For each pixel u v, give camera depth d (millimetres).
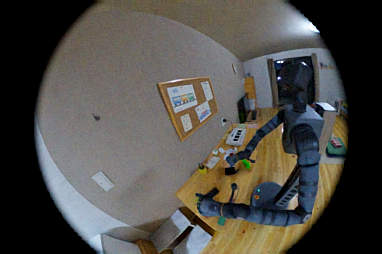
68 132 168
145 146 454
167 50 514
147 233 371
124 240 223
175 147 608
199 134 796
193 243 387
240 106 1927
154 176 485
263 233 327
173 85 564
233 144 906
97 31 162
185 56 643
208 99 870
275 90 2360
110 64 282
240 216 171
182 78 634
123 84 351
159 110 514
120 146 355
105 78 280
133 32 316
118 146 348
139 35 349
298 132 184
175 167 607
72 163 168
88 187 204
